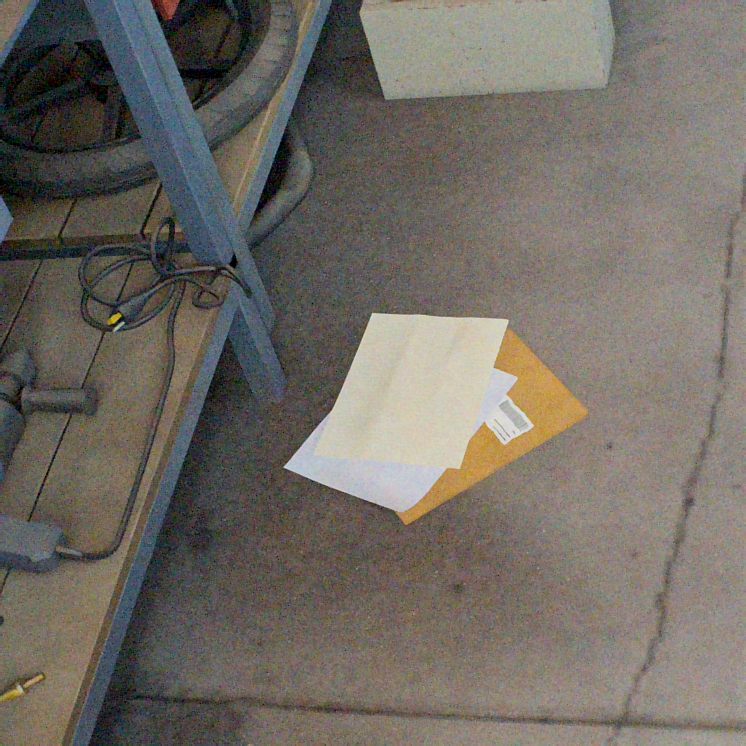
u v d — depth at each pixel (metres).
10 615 1.870
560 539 2.093
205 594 2.172
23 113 2.565
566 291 2.390
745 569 1.992
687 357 2.248
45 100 2.564
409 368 2.355
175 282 2.186
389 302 2.463
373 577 2.124
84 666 1.794
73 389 2.027
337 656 2.054
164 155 2.044
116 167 2.372
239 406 2.392
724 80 2.629
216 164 2.429
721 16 2.747
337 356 2.413
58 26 2.147
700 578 2.000
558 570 2.061
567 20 2.592
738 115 2.563
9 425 2.007
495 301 2.411
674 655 1.936
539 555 2.084
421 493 2.194
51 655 1.816
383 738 1.956
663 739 1.863
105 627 1.839
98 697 1.819
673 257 2.384
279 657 2.074
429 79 2.748
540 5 2.581
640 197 2.487
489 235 2.510
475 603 2.058
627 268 2.391
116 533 1.916
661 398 2.210
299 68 2.609
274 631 2.104
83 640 1.819
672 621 1.969
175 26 2.633
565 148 2.606
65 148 2.423
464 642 2.022
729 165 2.489
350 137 2.758
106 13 1.883
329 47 2.955
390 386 2.337
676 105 2.614
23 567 1.866
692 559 2.022
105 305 2.198
